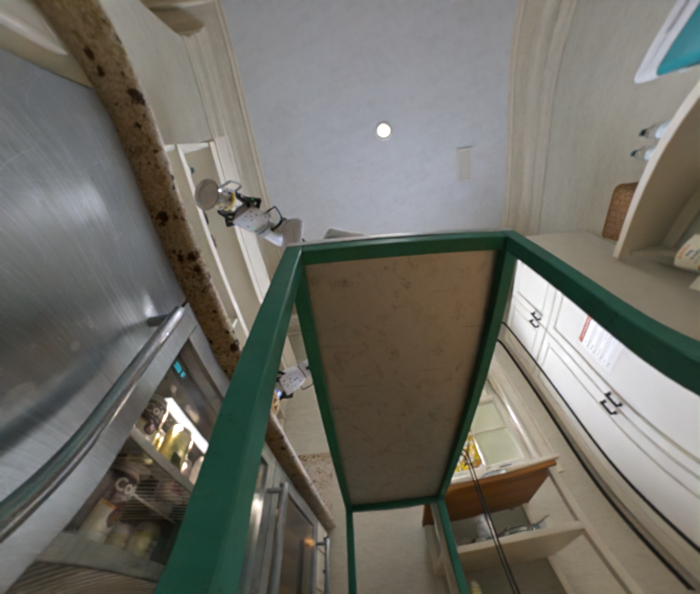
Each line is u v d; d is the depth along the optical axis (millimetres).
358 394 638
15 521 177
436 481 921
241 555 120
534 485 1112
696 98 961
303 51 1820
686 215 1186
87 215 311
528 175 2320
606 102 1472
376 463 816
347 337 548
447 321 540
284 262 388
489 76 1939
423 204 2525
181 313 423
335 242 446
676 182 1125
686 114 981
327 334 542
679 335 193
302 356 2647
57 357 255
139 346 387
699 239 1056
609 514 1160
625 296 1125
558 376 1617
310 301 491
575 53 1613
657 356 194
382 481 888
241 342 1620
